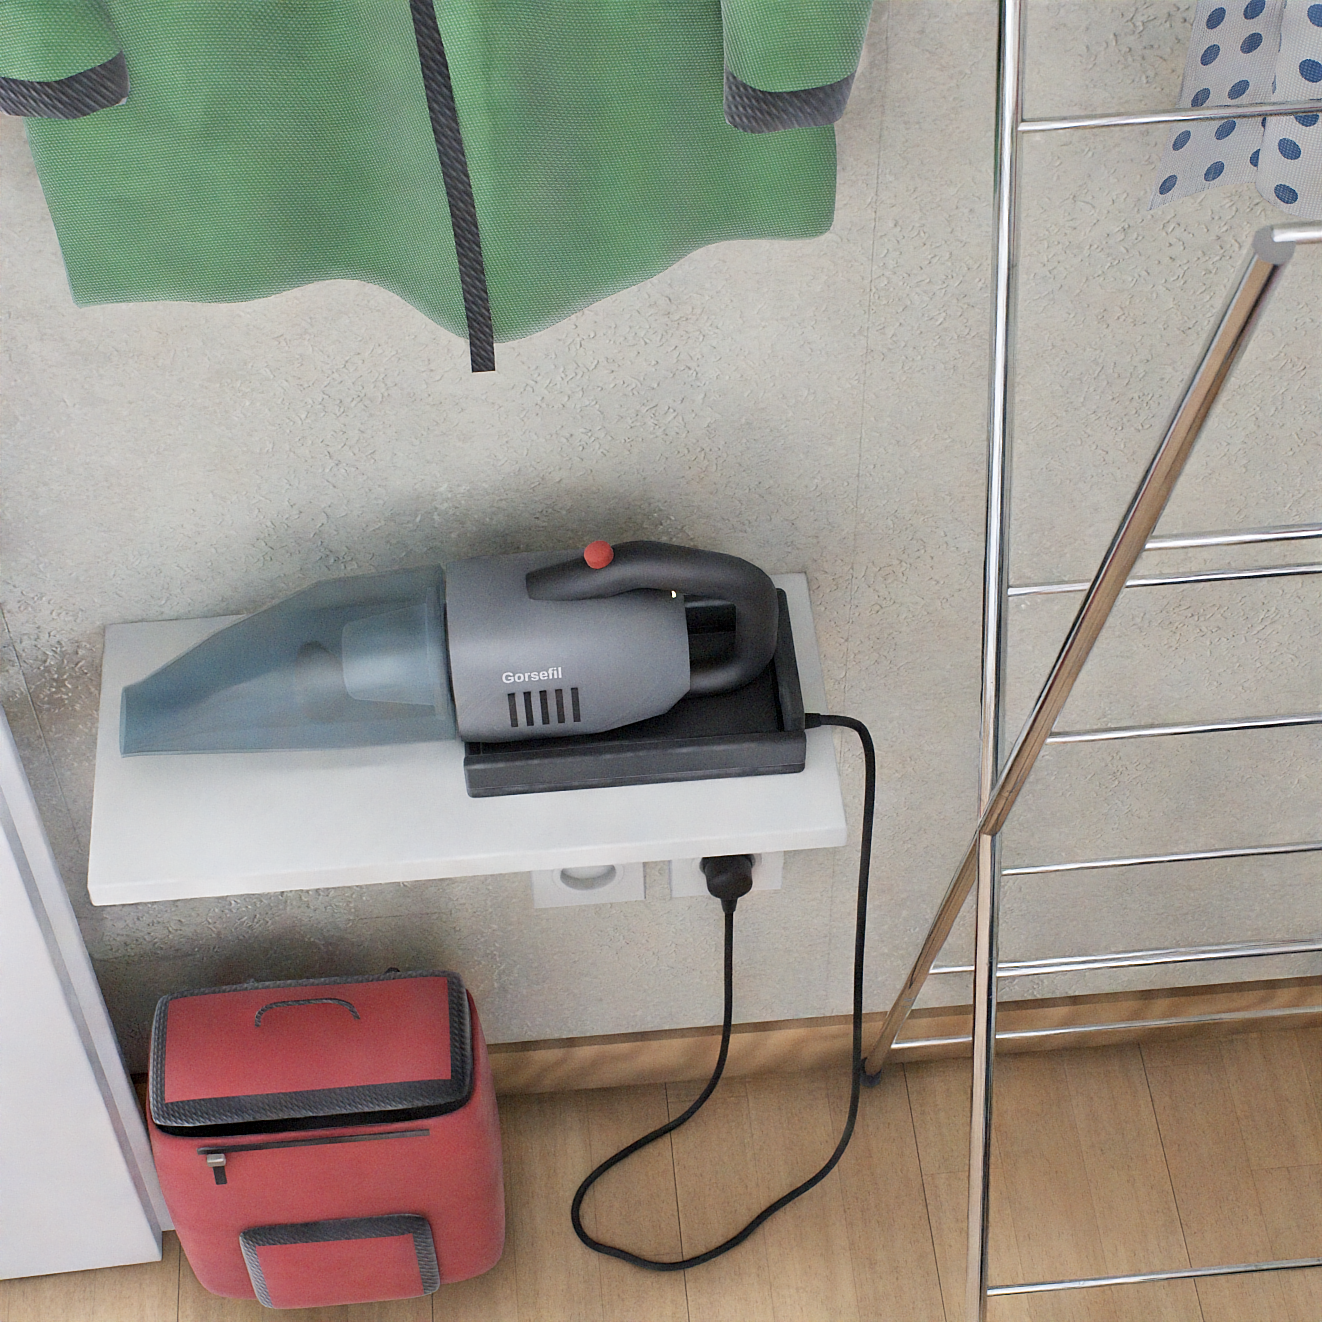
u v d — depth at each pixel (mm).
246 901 1847
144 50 1134
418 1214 1831
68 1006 1685
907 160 1368
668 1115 2050
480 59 1135
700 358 1468
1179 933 1990
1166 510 1605
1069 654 1115
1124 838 1882
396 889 1851
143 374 1440
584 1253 1976
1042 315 1465
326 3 1157
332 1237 1822
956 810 1836
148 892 1481
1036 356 1490
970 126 1354
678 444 1521
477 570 1464
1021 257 1429
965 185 1385
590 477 1536
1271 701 1768
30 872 1600
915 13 1295
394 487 1528
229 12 1126
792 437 1525
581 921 1904
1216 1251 1969
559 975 1959
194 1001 1773
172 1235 1990
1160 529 1618
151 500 1519
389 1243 1830
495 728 1478
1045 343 1482
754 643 1494
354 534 1557
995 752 1356
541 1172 2020
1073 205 1403
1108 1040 2080
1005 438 1261
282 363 1442
